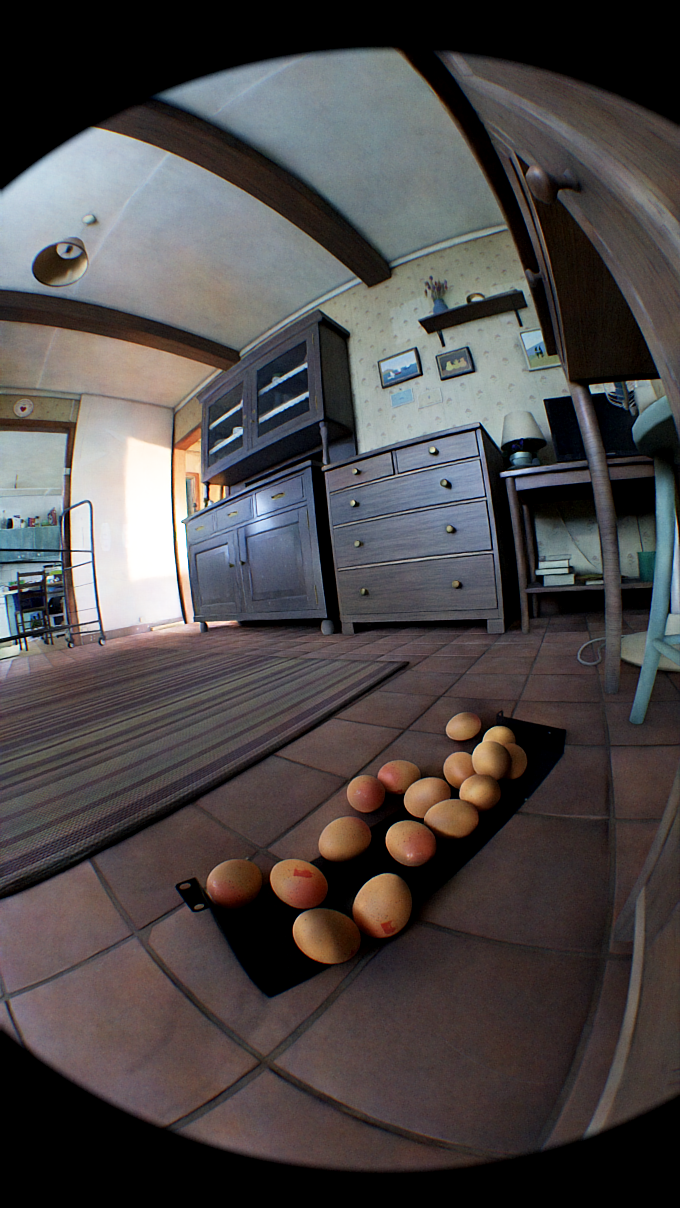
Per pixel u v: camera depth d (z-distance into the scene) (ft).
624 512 4.303
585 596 4.804
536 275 0.922
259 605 6.288
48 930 0.334
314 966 0.490
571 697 1.939
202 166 1.370
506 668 2.746
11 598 10.343
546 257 0.718
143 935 0.484
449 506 4.247
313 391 5.574
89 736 1.740
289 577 5.769
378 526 4.808
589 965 0.378
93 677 3.512
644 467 2.956
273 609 6.094
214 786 1.324
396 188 2.885
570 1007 0.285
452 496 4.199
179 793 1.223
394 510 4.643
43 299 2.556
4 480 9.026
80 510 7.534
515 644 3.515
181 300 4.960
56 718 2.009
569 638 3.429
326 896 0.734
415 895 0.726
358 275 5.111
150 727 1.967
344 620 5.384
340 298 6.002
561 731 1.336
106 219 1.684
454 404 5.333
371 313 5.717
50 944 0.291
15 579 11.481
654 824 0.754
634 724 1.425
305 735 1.891
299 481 5.338
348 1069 0.209
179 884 0.607
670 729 1.270
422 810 1.023
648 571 3.228
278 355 5.899
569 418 3.707
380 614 5.031
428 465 4.285
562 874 0.696
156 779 1.319
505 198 0.575
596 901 0.561
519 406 4.791
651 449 1.074
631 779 1.025
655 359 0.325
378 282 5.410
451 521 4.263
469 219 3.681
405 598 4.770
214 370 8.473
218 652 4.853
